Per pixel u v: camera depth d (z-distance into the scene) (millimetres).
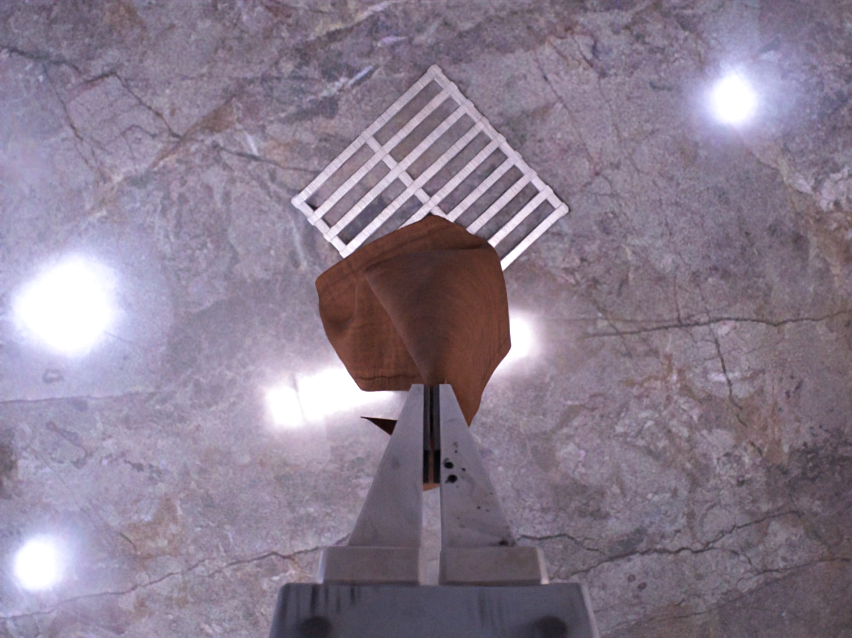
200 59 373
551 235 392
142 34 370
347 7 372
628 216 392
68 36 368
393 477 157
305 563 414
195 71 374
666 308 400
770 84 384
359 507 410
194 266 388
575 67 380
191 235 386
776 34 380
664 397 407
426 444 171
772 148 389
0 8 364
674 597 425
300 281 391
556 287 396
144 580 413
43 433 399
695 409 409
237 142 380
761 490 417
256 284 391
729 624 430
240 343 395
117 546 409
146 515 407
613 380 405
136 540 409
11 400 395
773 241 397
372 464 407
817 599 430
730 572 424
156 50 371
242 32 372
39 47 368
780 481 417
